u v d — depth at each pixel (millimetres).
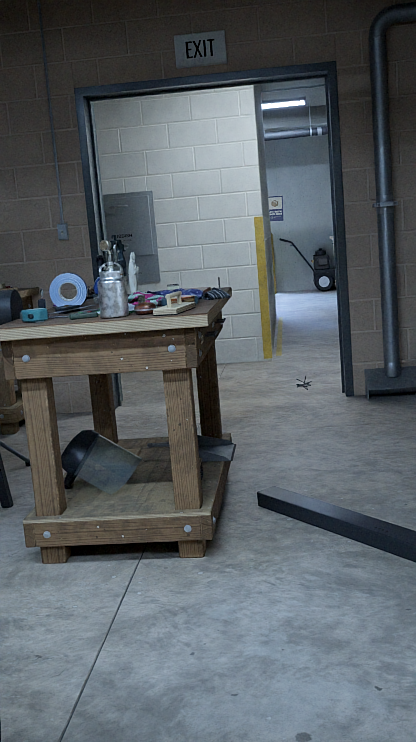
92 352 2748
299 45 5024
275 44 5036
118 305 2714
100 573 2814
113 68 5151
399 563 2692
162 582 2698
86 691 2077
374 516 3140
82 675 2156
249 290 7004
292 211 14473
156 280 7050
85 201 5310
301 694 1985
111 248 2733
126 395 6031
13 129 5275
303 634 2276
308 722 1870
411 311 5231
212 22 5049
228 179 6861
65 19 5129
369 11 4953
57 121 5240
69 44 5152
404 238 5158
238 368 6815
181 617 2438
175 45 5050
